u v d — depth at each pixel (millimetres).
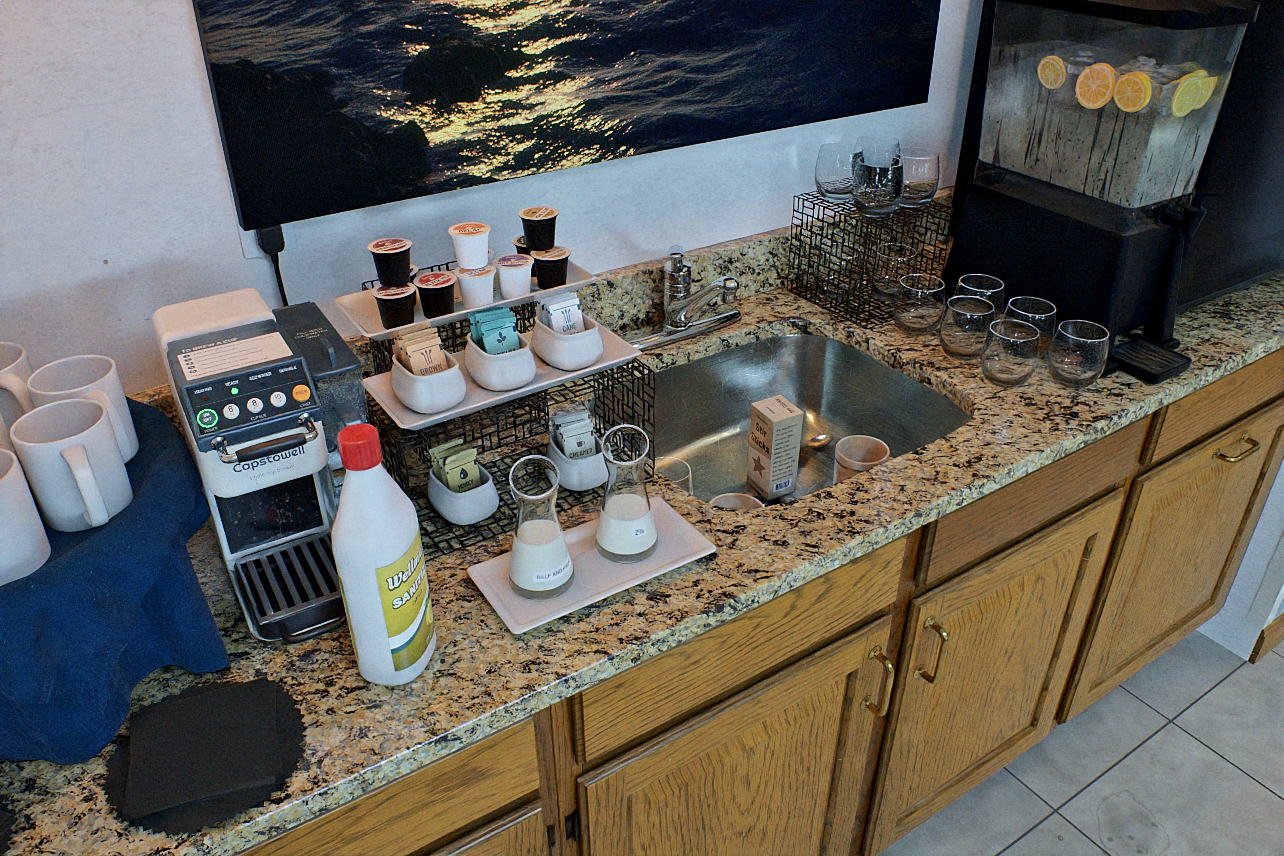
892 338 1581
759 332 1633
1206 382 1494
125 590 844
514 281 1192
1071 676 1820
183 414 944
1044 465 1354
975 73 1764
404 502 881
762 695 1196
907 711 1447
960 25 1766
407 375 1044
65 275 1126
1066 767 1945
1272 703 2078
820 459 1635
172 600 888
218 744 852
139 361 1218
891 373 1564
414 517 892
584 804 1097
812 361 1687
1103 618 1738
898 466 1259
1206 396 1565
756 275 1713
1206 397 1567
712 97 1485
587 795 1085
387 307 1115
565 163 1393
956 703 1538
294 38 1119
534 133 1345
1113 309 1424
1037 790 1898
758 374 1678
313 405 906
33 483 847
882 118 1759
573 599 1033
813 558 1099
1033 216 1505
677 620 1013
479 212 1394
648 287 1589
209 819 795
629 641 987
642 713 1073
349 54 1162
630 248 1572
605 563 1084
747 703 1185
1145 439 1547
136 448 982
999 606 1468
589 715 1022
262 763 834
